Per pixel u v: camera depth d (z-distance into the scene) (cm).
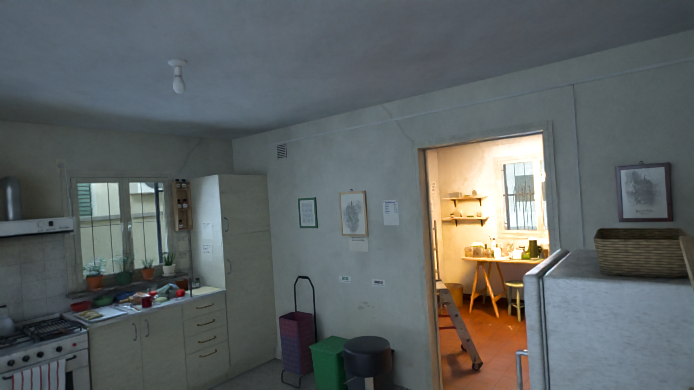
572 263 138.4
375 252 335.2
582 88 234.5
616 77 223.8
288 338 361.0
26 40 165.7
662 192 211.8
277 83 249.4
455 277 608.5
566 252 164.3
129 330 306.3
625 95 221.5
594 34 200.8
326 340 350.5
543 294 125.0
